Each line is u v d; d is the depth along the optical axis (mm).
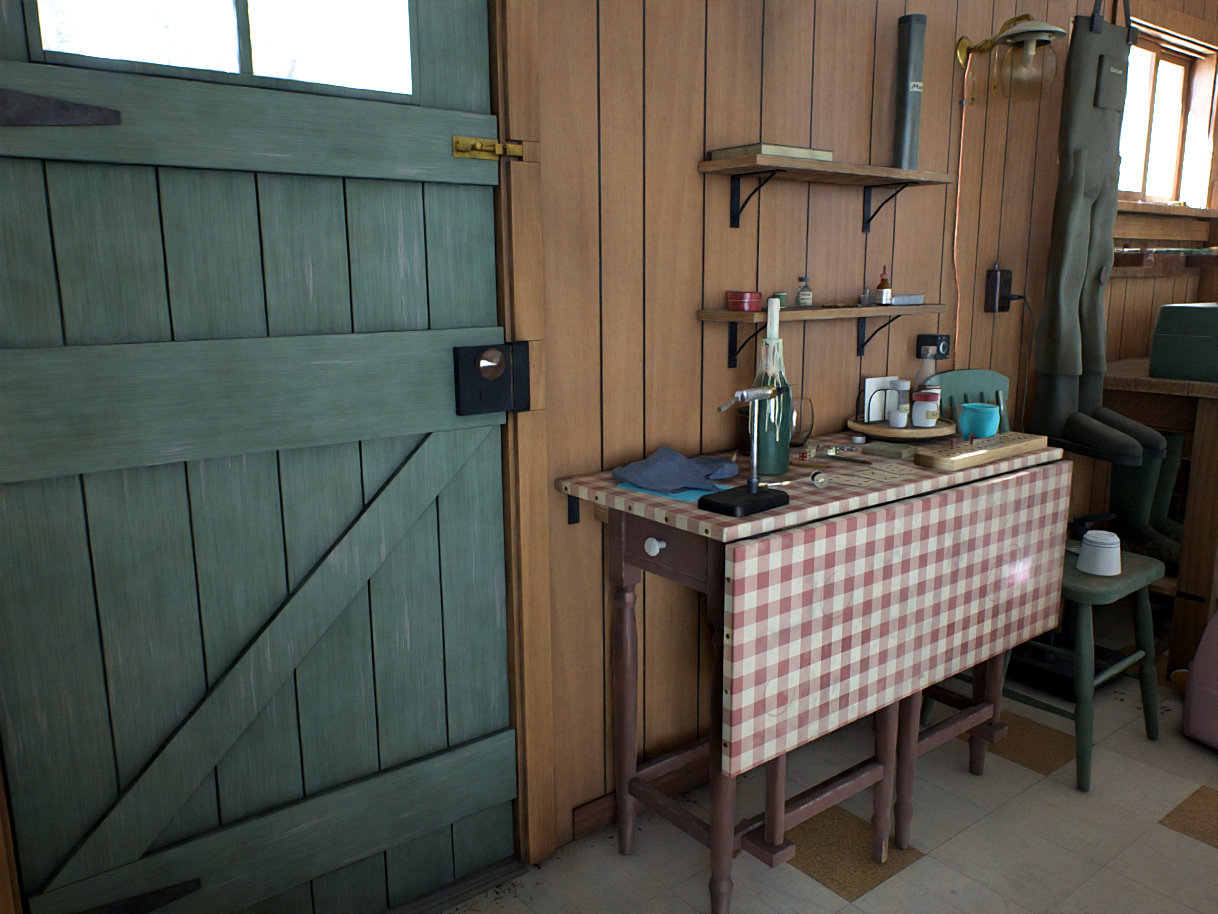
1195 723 2176
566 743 1794
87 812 1297
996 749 2180
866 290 2053
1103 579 2009
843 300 2101
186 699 1357
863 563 1518
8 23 1110
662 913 1629
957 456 1723
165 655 1330
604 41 1607
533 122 1527
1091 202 2331
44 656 1235
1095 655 2536
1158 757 2139
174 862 1364
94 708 1282
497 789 1708
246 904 1442
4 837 1222
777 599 1398
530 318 1581
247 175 1300
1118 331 2949
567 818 1824
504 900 1666
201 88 1232
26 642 1219
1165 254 3019
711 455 1877
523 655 1681
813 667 1477
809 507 1454
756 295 1762
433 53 1440
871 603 1548
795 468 1746
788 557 1399
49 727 1251
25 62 1112
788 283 1982
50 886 1266
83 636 1260
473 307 1549
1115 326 2931
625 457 1777
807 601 1443
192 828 1391
